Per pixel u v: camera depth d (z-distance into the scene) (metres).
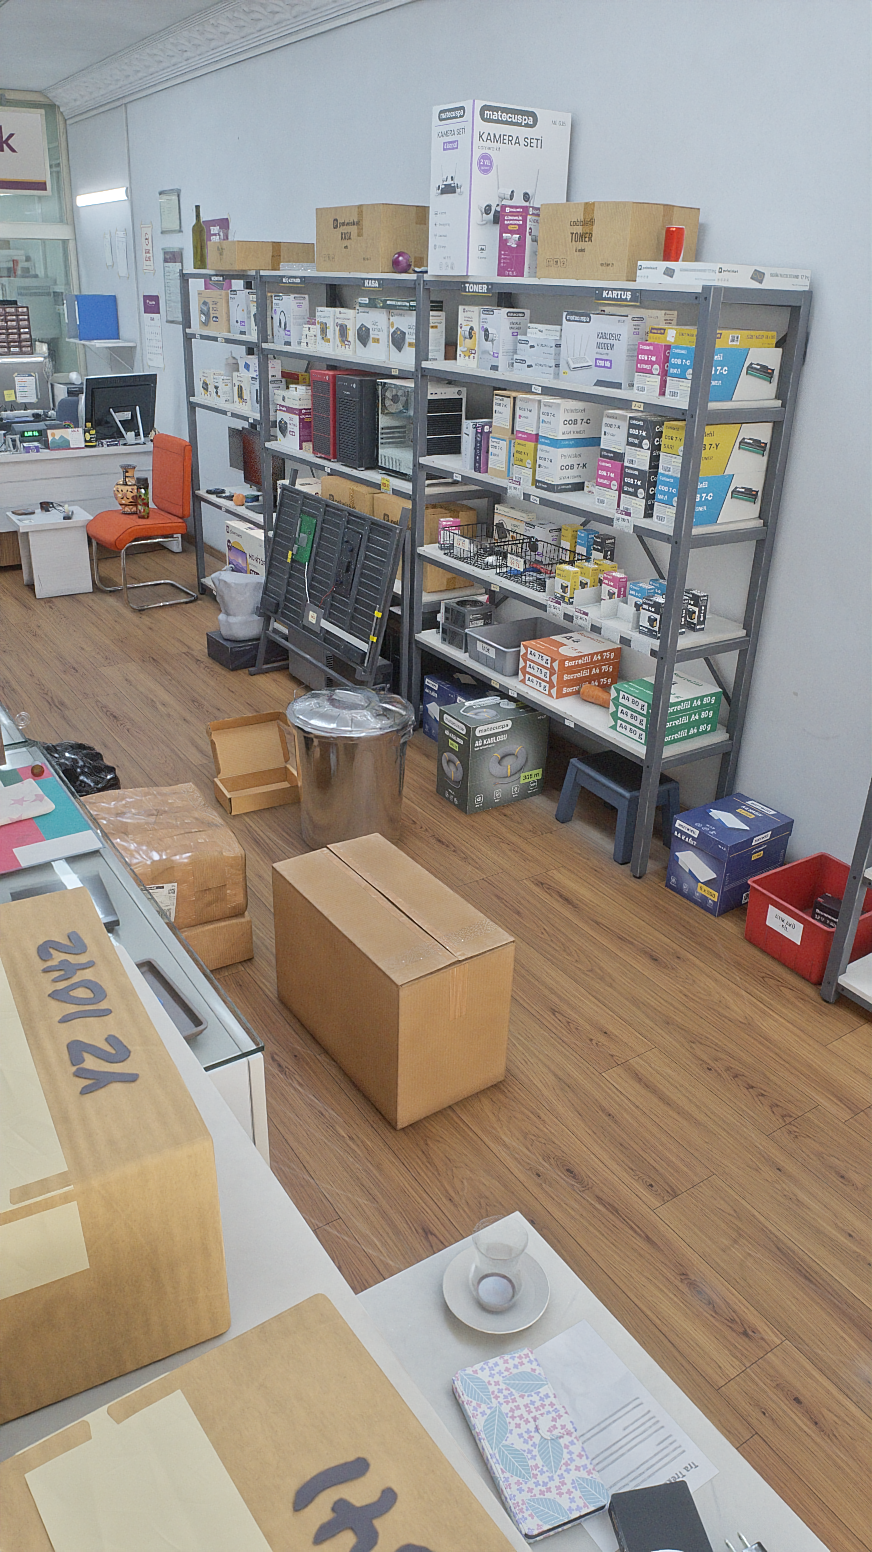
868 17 2.567
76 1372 0.390
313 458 4.716
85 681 4.939
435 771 4.163
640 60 3.206
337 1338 0.328
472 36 3.823
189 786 3.182
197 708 4.677
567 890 3.391
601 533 3.862
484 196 3.408
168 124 6.248
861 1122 2.475
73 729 4.430
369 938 2.386
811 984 2.968
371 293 4.788
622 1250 2.130
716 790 3.577
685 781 3.779
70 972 0.462
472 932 2.419
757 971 3.019
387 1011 2.310
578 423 3.368
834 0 2.631
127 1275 0.382
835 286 2.839
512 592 3.700
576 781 3.712
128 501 5.901
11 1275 0.355
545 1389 0.906
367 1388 0.313
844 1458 1.736
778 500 3.130
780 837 3.309
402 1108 2.396
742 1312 2.000
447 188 3.464
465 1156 2.353
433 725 4.408
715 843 3.195
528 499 3.511
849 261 2.785
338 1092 2.527
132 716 4.574
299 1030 2.729
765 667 3.356
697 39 3.013
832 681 3.150
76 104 7.418
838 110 2.702
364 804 3.448
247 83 5.324
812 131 2.781
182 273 5.497
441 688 4.290
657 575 3.670
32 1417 0.387
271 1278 0.450
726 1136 2.427
